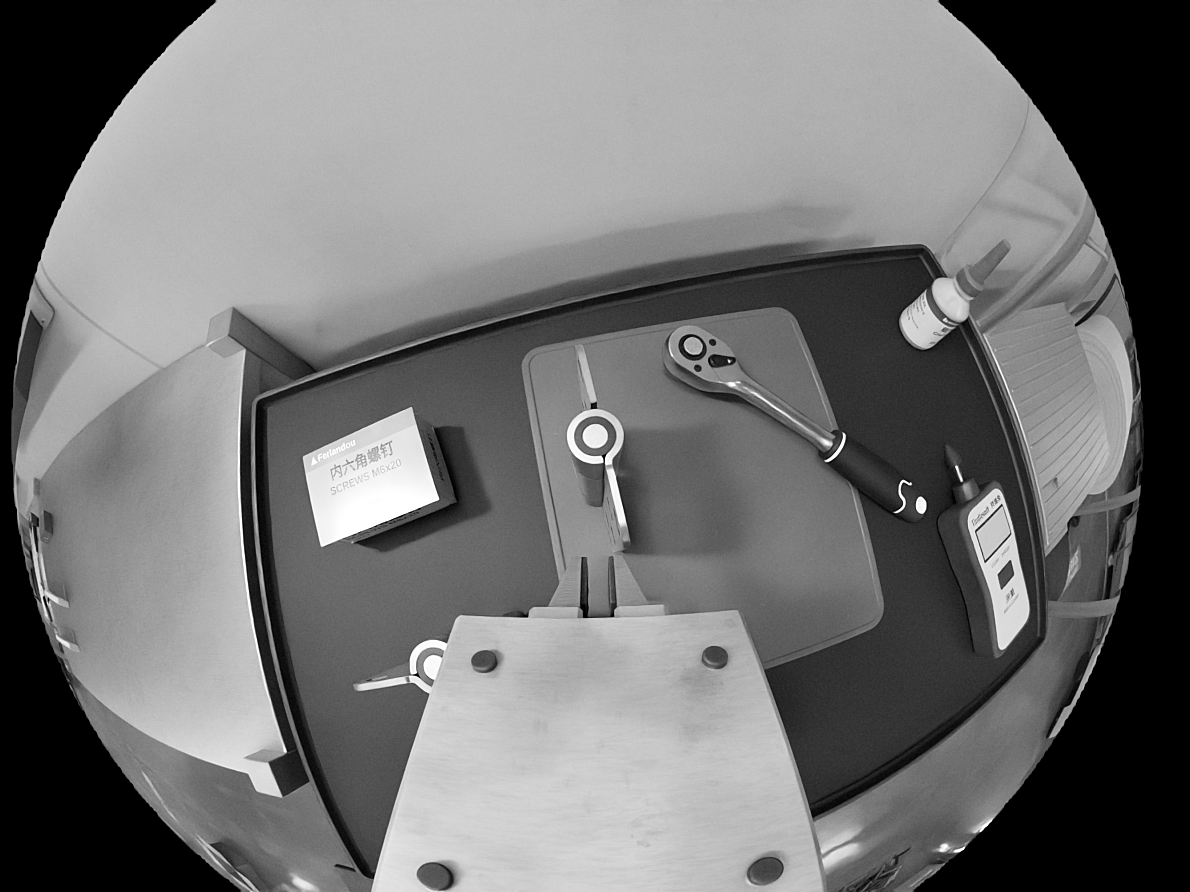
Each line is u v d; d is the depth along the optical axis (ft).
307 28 0.442
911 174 1.171
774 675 0.849
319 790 0.758
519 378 1.088
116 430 1.107
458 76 0.696
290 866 2.672
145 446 1.071
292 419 1.095
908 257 1.167
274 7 0.333
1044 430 1.510
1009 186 1.134
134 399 1.137
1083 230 0.592
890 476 0.872
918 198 1.317
